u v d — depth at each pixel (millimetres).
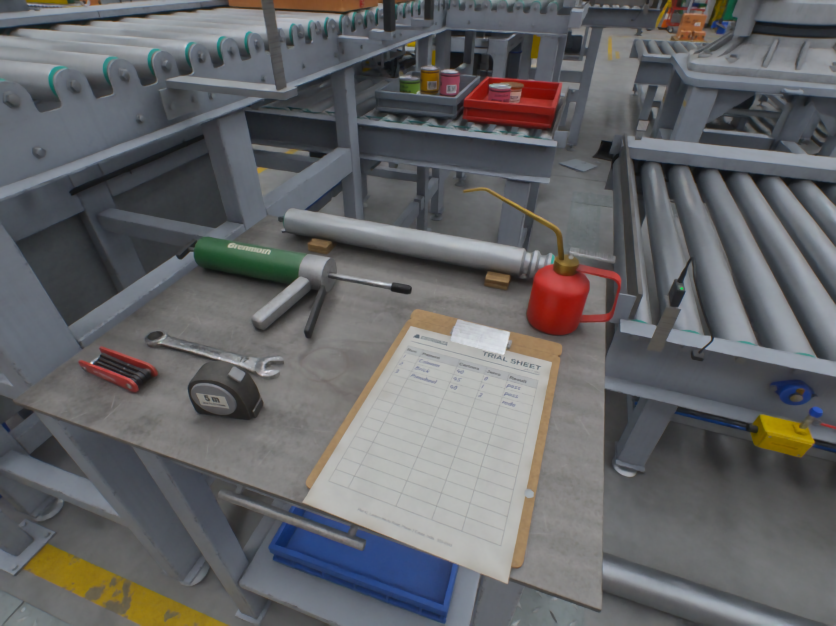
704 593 1087
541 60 2062
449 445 504
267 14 649
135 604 1127
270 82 1052
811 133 4091
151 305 703
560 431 525
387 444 503
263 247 741
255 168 1049
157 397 557
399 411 541
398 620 916
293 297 684
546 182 1424
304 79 1146
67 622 1094
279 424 527
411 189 3205
